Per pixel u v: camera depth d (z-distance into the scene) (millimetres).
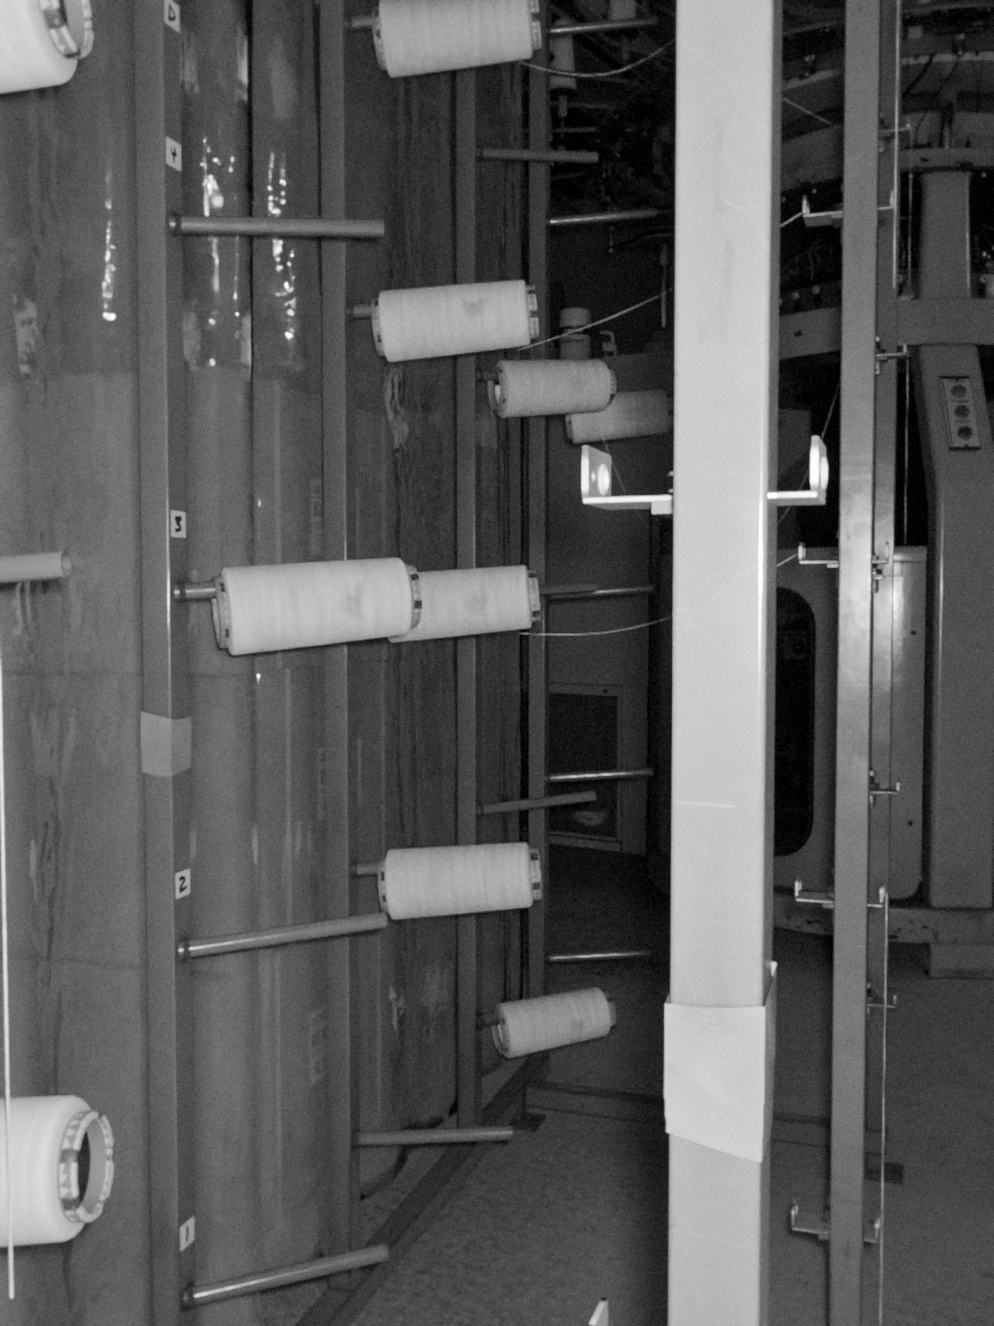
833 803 2860
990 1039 2409
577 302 11345
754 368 367
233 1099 1581
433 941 3099
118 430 1560
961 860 2775
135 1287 1542
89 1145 700
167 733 1055
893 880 2818
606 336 11199
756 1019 375
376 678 1963
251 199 6463
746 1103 377
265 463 1614
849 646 1088
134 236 7683
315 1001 1788
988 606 2745
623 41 2853
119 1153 1611
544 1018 1799
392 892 1357
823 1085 2181
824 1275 1569
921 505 3192
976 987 2731
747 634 371
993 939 2785
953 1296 1521
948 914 2785
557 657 3575
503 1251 1627
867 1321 1469
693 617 376
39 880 1645
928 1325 1461
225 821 1557
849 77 1067
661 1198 1770
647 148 4121
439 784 5721
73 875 1628
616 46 2851
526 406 1755
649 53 2899
